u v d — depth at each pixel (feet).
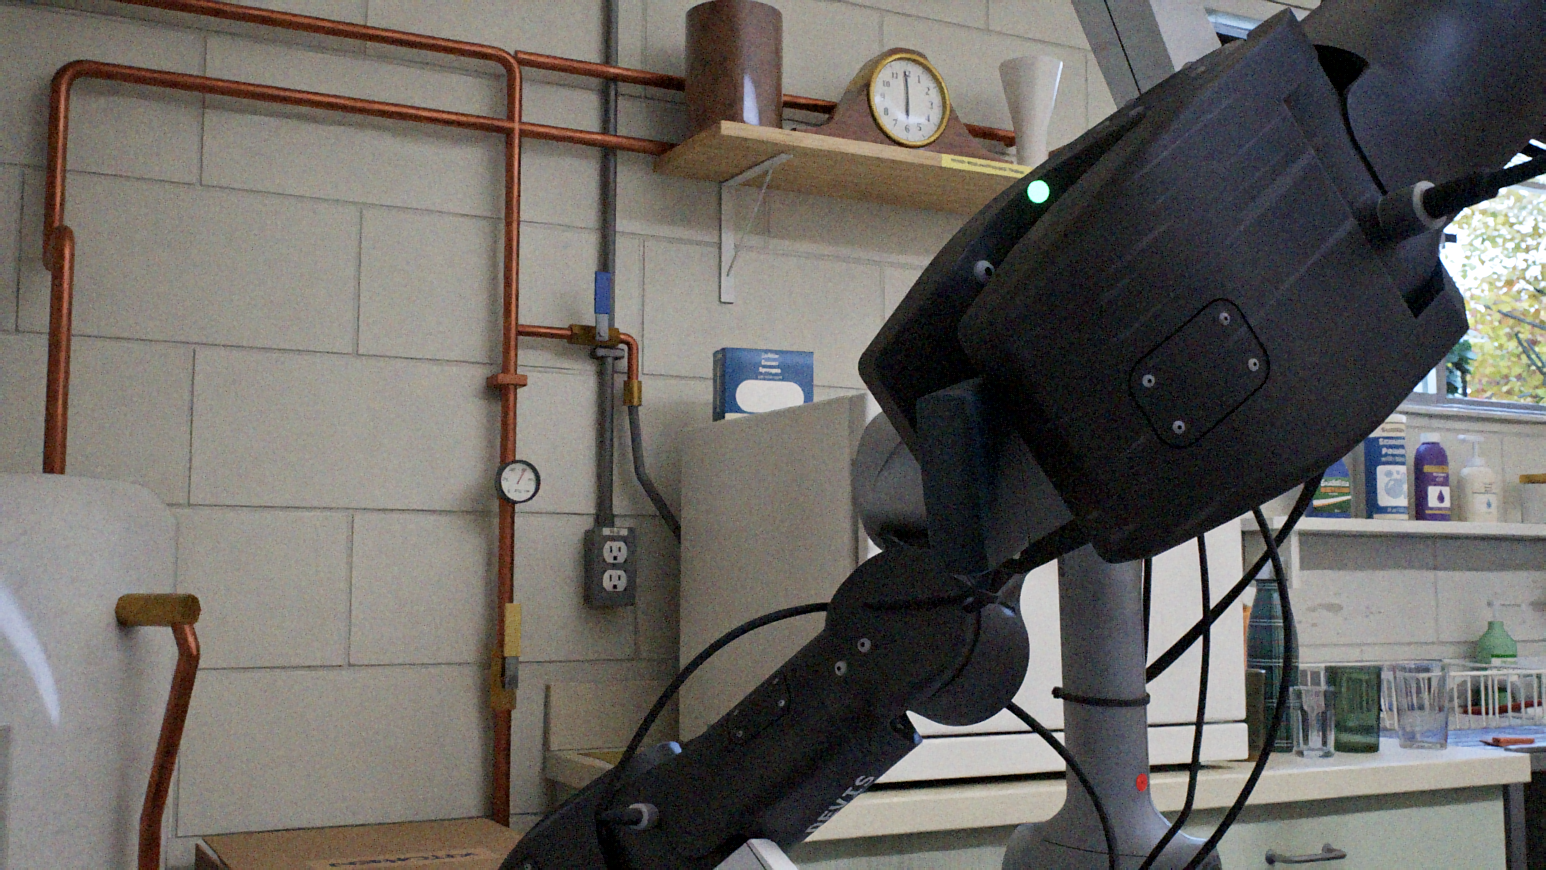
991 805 5.687
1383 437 9.282
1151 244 1.043
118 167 6.458
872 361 1.166
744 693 6.478
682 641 7.044
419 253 7.008
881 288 8.111
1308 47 1.187
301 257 6.768
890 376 1.164
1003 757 5.866
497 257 7.173
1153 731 6.203
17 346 6.230
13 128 6.288
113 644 5.001
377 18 7.008
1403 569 9.688
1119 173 1.047
